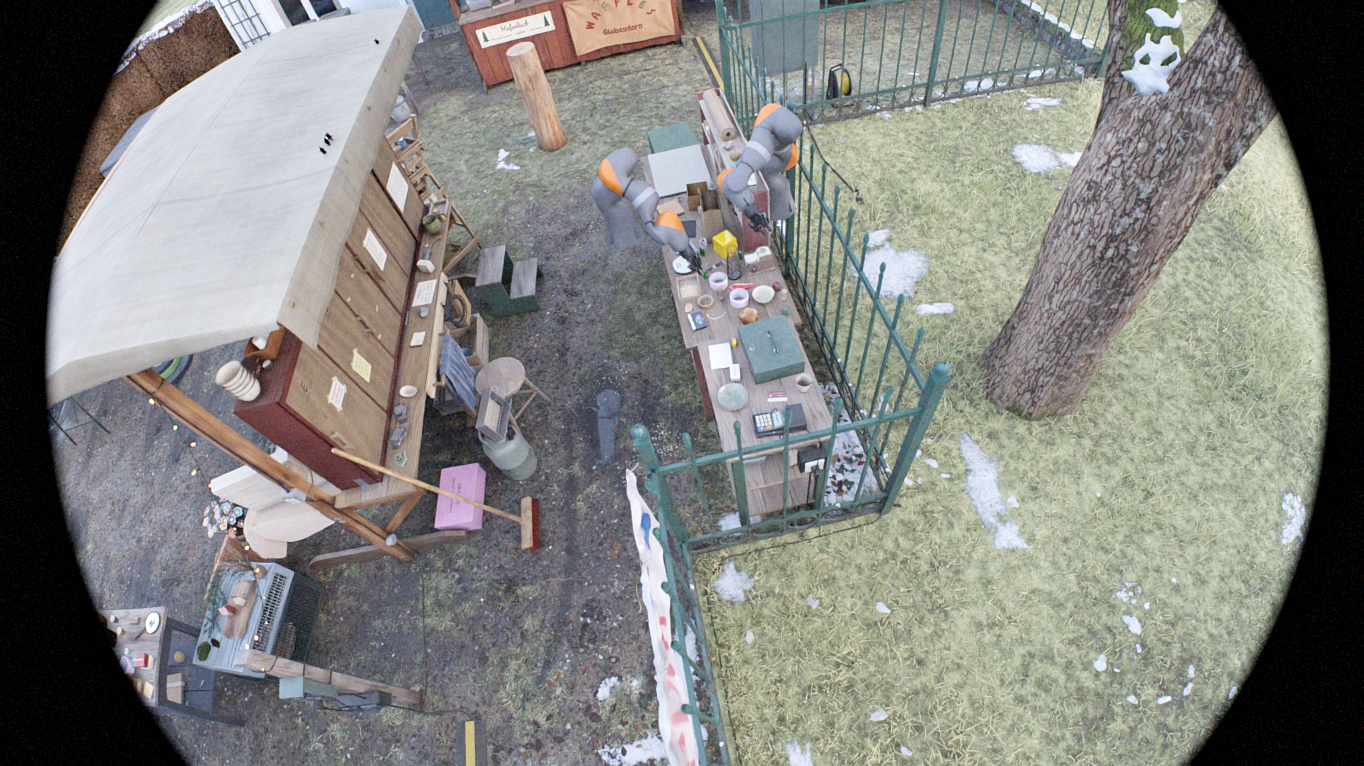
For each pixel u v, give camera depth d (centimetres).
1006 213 433.7
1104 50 510.7
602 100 624.1
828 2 712.5
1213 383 320.9
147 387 173.2
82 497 390.0
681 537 283.3
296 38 284.5
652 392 377.5
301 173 199.3
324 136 214.4
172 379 449.2
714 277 310.3
